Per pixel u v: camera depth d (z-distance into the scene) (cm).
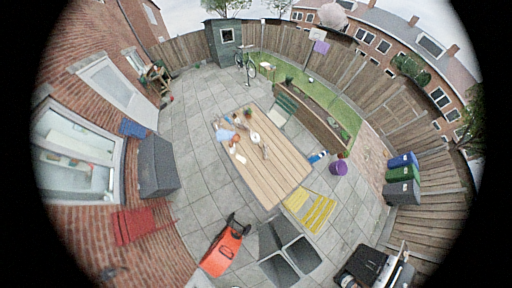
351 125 225.6
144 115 152.0
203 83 298.2
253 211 122.0
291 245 69.1
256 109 140.5
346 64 219.6
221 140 111.2
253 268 63.2
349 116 248.7
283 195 82.0
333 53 233.5
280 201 78.6
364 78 188.9
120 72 80.2
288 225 73.9
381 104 169.7
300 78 341.1
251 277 52.0
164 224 72.8
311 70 355.4
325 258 62.9
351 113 256.4
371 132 218.9
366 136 208.4
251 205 127.4
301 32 274.6
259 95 265.5
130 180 64.6
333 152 166.7
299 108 202.7
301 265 36.7
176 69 336.3
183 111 225.1
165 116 213.7
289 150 108.9
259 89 281.2
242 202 129.3
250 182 88.4
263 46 498.9
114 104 68.2
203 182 140.7
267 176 92.5
